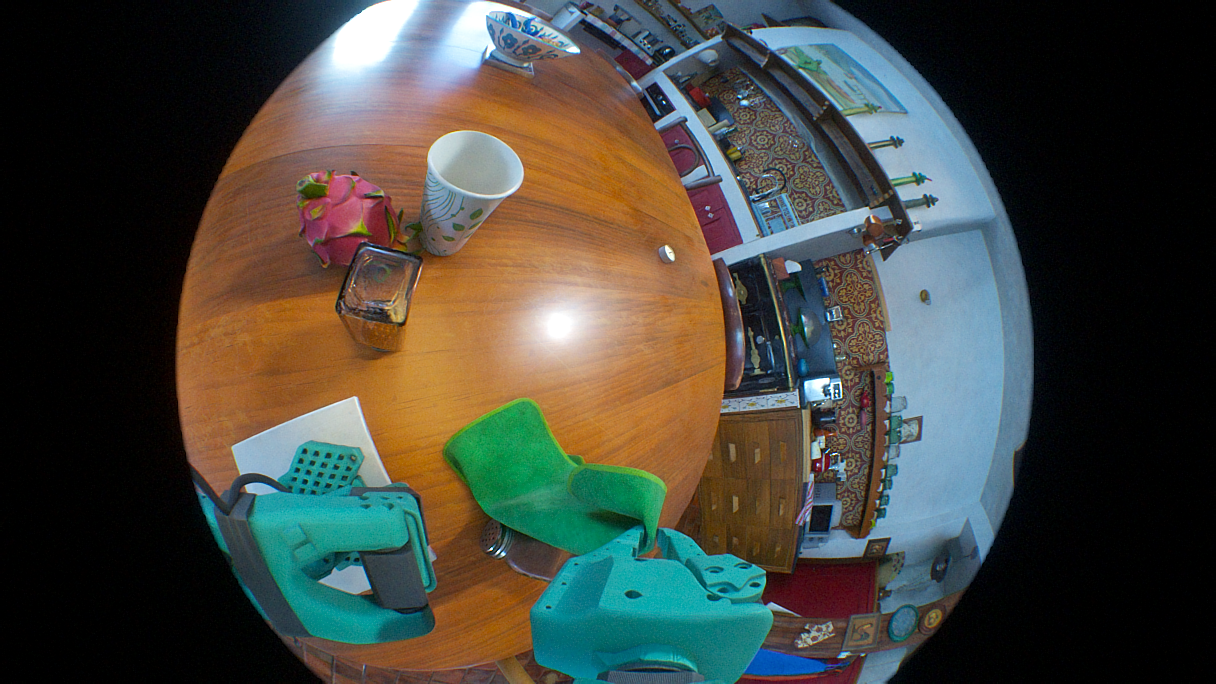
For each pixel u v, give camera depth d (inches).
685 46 54.13
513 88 11.74
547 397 11.11
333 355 5.36
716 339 25.70
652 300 18.15
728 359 30.35
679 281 21.88
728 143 67.36
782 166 59.63
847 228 37.57
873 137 22.32
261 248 2.60
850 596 35.72
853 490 54.07
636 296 16.87
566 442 11.37
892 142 16.75
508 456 8.82
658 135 30.08
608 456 12.95
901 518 36.63
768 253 54.68
